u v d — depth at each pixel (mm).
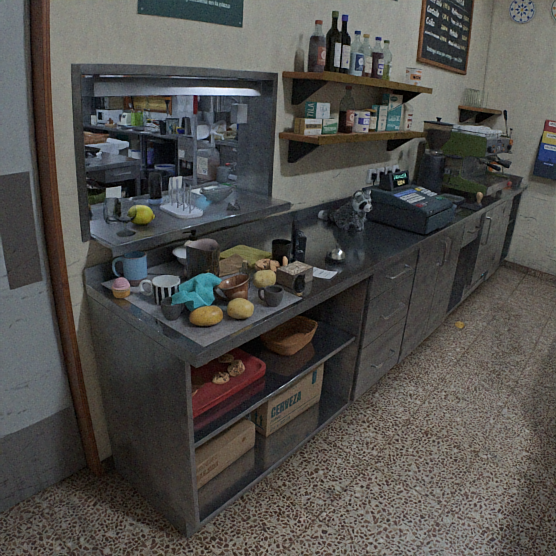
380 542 1618
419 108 3175
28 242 1407
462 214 2773
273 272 1577
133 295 1471
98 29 1288
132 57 1414
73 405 1725
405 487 1884
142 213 1595
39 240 1438
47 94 1230
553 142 3853
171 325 1310
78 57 1272
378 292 2047
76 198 1422
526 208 4245
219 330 1302
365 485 1893
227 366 1747
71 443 1762
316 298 1569
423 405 2428
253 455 1851
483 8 3695
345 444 2130
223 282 1462
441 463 2021
